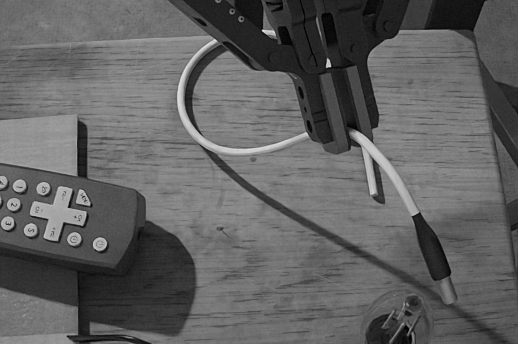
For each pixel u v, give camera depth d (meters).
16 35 1.544
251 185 0.494
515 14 1.568
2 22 1.556
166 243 0.479
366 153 0.498
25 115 0.512
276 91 0.519
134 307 0.464
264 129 0.509
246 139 0.506
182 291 0.468
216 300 0.466
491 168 0.499
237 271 0.473
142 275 0.471
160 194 0.491
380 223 0.485
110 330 0.459
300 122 0.511
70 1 1.574
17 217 0.456
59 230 0.452
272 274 0.472
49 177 0.466
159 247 0.478
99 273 0.456
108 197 0.461
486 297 0.466
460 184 0.495
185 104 0.515
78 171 0.497
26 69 0.526
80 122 0.510
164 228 0.483
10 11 1.566
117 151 0.502
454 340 0.457
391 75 0.524
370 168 0.494
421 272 0.473
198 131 0.508
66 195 0.460
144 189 0.493
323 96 0.392
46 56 0.529
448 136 0.507
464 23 0.574
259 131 0.508
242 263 0.475
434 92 0.520
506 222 0.486
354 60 0.390
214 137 0.506
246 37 0.374
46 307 0.458
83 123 0.510
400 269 0.473
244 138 0.506
